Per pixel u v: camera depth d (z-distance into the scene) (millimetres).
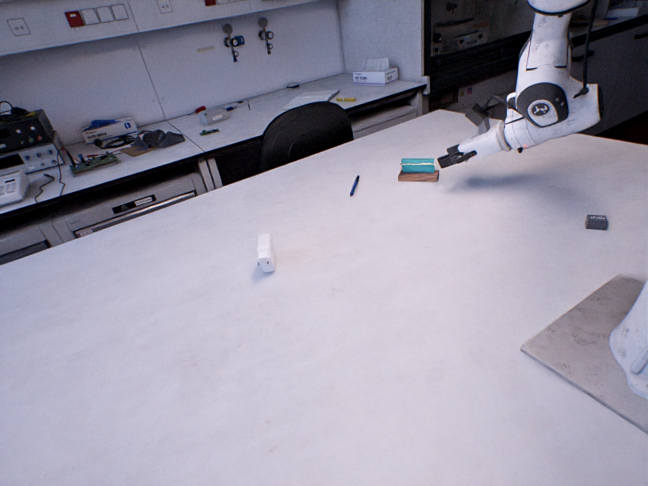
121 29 1768
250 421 558
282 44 2331
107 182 1449
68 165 1694
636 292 647
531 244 808
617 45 2792
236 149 1696
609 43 2734
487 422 508
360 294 753
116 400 624
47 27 1641
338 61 2559
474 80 2258
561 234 822
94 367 692
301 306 748
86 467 537
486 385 553
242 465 507
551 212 897
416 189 1091
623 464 447
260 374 626
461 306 688
